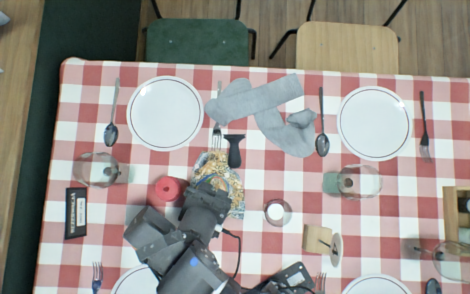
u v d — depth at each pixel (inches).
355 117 32.31
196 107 32.15
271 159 31.80
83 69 32.89
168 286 15.10
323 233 29.07
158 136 31.85
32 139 30.57
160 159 31.72
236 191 29.63
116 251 30.38
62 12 34.71
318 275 30.17
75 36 37.75
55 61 33.82
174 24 46.73
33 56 28.60
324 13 66.14
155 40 46.34
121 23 52.46
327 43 46.47
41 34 31.18
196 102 32.16
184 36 46.47
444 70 64.46
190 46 46.25
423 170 31.74
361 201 31.24
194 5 66.20
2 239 25.91
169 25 46.70
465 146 32.13
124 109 32.46
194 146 31.94
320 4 66.44
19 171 27.46
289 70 33.16
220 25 46.75
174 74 32.90
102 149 31.83
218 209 20.51
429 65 64.60
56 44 33.85
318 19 65.93
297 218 30.96
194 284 14.84
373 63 46.06
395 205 31.20
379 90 32.39
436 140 32.20
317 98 32.77
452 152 32.03
